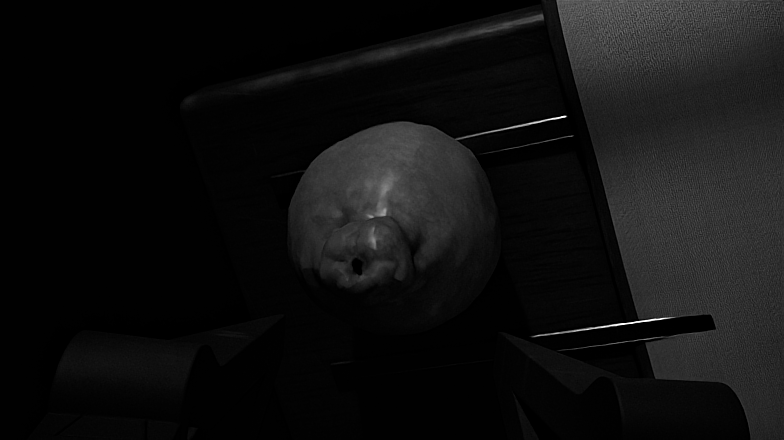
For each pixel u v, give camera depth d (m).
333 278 0.263
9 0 1.262
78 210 1.355
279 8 1.180
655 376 0.337
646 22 0.287
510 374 0.196
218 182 0.352
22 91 1.307
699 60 0.288
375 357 0.361
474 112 0.320
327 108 0.331
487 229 0.286
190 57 1.231
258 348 0.181
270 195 0.349
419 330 0.293
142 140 1.291
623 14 0.289
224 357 0.160
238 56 1.215
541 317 0.341
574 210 0.324
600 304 0.334
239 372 0.167
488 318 0.346
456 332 0.351
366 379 0.367
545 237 0.330
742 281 0.316
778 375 0.325
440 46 0.315
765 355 0.324
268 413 1.405
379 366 0.361
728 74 0.289
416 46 0.318
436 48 0.315
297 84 0.331
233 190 0.351
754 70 0.287
